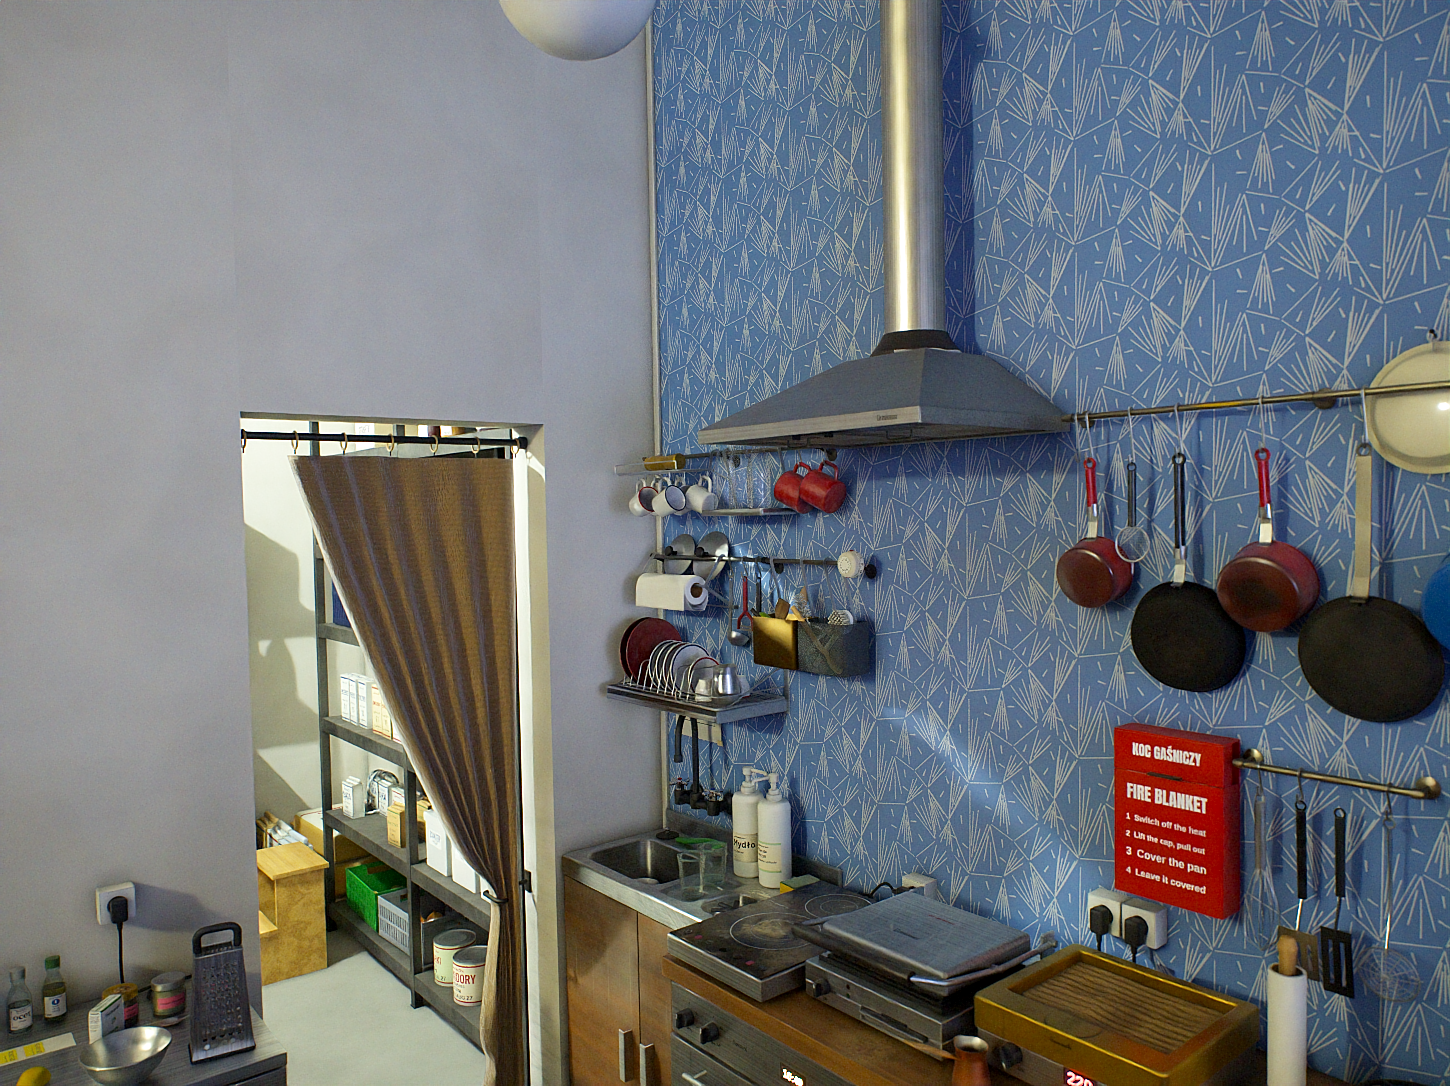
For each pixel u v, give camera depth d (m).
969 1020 1.771
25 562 2.079
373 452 4.008
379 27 2.518
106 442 2.166
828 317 2.500
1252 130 1.722
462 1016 3.577
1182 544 1.782
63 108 2.106
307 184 2.416
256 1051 1.941
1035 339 2.060
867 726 2.453
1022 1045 1.653
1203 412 1.805
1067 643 2.031
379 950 4.169
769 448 2.601
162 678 2.240
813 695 2.592
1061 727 2.048
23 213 2.066
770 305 2.659
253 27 2.335
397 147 2.551
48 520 2.102
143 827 2.221
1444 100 1.511
